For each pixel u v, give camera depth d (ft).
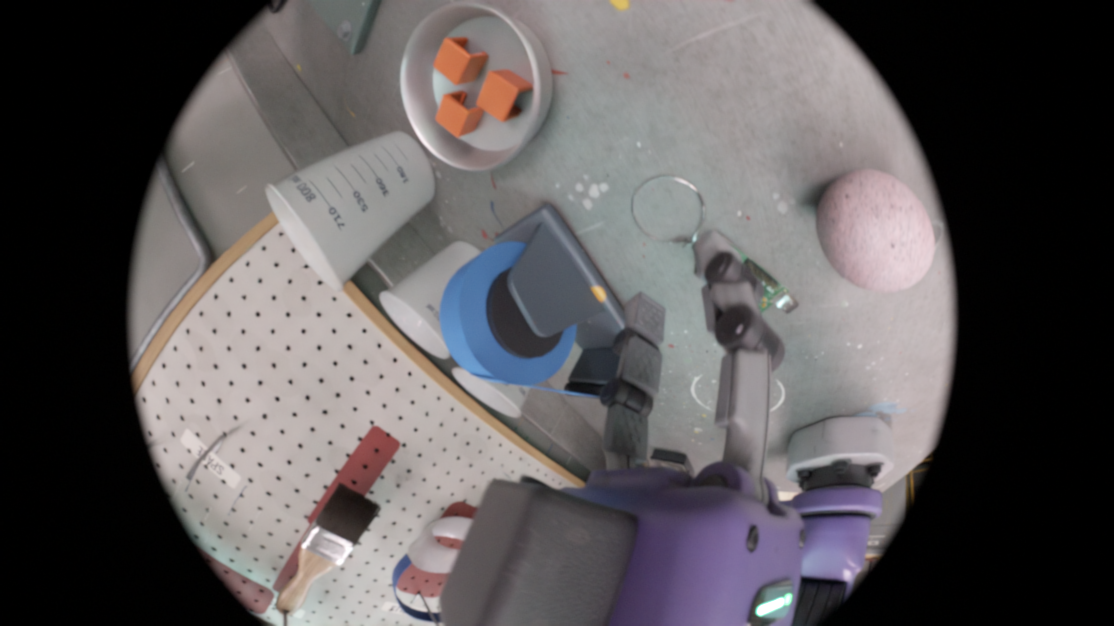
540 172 0.591
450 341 0.569
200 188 0.422
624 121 0.414
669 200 0.488
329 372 0.764
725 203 0.424
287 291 0.676
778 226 0.386
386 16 0.356
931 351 0.217
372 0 0.295
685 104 0.334
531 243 0.601
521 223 0.679
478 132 0.560
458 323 0.514
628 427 0.284
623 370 0.327
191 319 0.403
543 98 0.394
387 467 0.855
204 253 0.448
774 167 0.320
